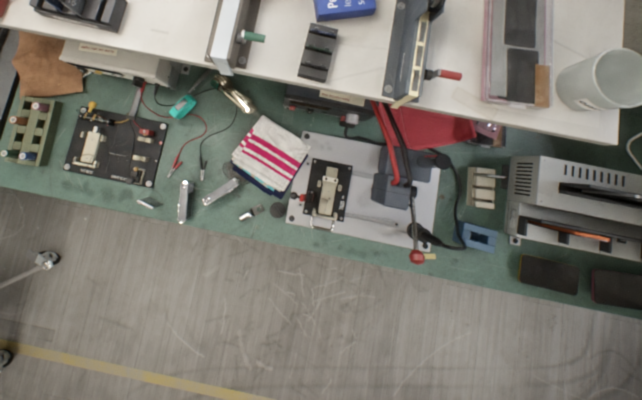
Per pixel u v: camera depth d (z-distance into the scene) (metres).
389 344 1.583
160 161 0.918
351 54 0.562
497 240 0.891
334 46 0.541
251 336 1.585
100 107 0.939
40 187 0.906
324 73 0.534
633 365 1.574
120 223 1.659
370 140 0.919
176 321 1.593
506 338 1.589
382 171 0.723
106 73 0.873
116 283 1.617
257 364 1.567
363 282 1.623
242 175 0.910
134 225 1.658
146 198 0.874
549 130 0.544
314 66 0.530
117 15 0.551
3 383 1.550
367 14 0.563
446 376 1.563
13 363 1.562
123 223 1.659
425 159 0.668
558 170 0.813
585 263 0.884
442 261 0.882
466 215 0.900
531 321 1.601
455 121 0.931
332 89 0.554
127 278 1.621
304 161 0.903
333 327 1.593
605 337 1.592
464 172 0.917
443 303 1.611
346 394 1.550
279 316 1.599
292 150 0.908
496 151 0.926
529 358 1.577
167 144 0.925
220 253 1.640
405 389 1.554
